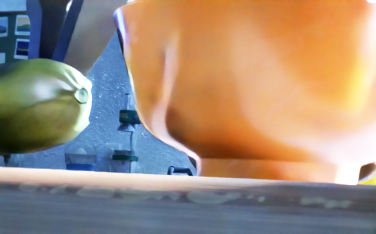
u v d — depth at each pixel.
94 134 5.168
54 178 0.184
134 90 0.310
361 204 0.161
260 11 0.271
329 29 0.272
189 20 0.280
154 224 0.173
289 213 0.164
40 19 0.419
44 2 0.425
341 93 0.277
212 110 0.283
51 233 0.180
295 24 0.271
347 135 0.284
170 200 0.172
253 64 0.275
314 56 0.273
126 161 4.833
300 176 0.296
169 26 0.285
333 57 0.274
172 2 0.282
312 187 0.166
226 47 0.276
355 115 0.280
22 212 0.182
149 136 5.052
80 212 0.178
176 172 4.652
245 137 0.285
